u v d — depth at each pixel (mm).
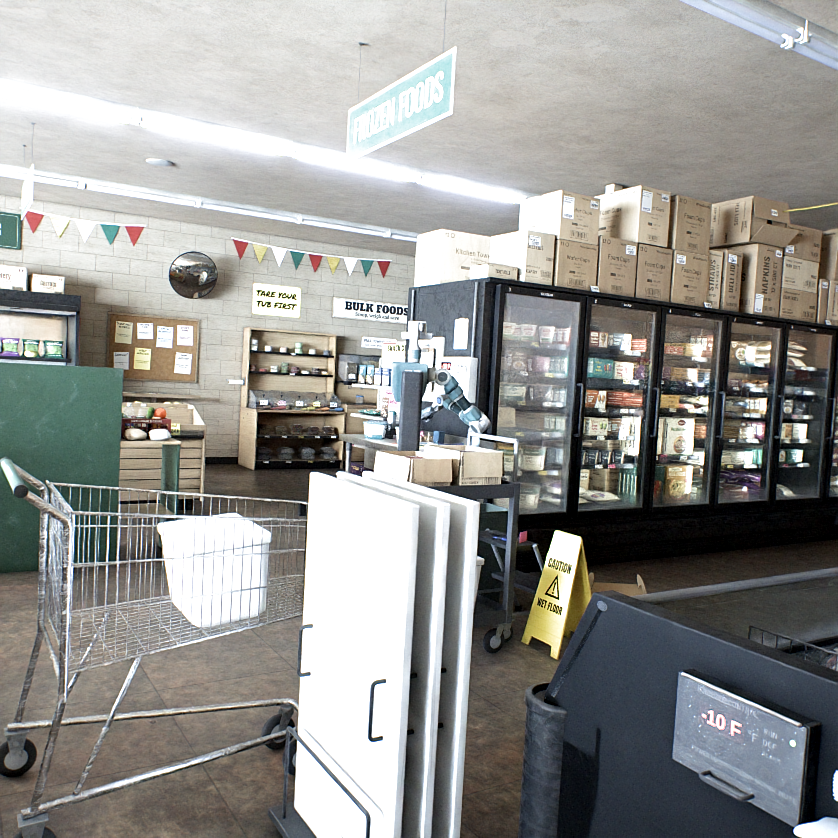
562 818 1814
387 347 9481
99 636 2314
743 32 3966
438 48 4370
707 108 5060
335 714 2076
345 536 2047
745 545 6824
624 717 1657
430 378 4357
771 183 6763
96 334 9729
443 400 4588
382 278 11749
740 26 3690
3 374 4723
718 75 4523
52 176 7815
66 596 2016
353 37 4288
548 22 3979
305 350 11170
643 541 6079
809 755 1274
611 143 5905
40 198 9180
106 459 5066
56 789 2439
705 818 1477
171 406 7535
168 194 8411
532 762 1858
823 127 5290
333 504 2113
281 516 7152
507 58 4453
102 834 2221
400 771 1805
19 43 4622
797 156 5961
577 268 5512
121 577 4856
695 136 5631
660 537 6176
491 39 4216
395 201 8301
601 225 6139
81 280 9594
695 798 1497
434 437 5375
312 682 2208
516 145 6090
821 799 1284
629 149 6028
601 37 4116
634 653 1637
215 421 10589
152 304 10051
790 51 4153
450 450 3794
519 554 5505
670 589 5312
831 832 701
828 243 7265
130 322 9914
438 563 1820
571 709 1796
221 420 10631
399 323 11941
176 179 7852
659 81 4661
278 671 3493
